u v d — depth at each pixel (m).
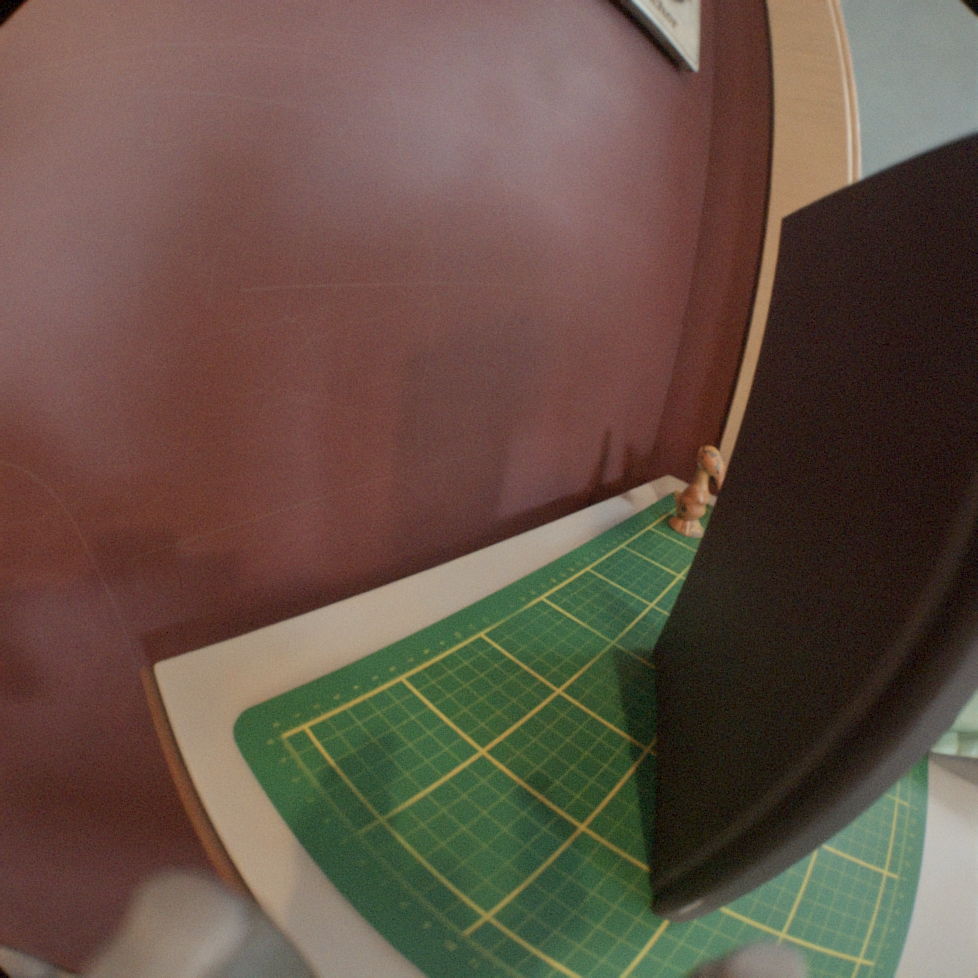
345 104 0.141
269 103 0.117
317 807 0.118
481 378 0.286
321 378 0.208
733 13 0.235
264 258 0.159
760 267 0.380
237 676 0.164
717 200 0.387
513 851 0.116
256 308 0.168
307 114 0.132
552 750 0.160
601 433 0.426
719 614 0.148
